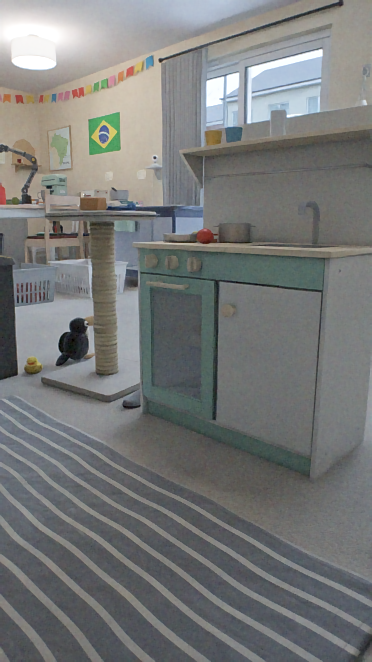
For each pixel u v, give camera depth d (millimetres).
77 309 3279
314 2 3525
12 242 5870
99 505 987
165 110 4701
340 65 3477
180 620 689
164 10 3781
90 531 900
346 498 1018
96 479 1088
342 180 1201
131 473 1107
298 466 1126
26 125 6218
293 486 1068
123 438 1312
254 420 1171
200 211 4102
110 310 1716
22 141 6203
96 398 1600
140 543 868
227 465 1164
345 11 3381
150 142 4962
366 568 806
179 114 4534
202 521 928
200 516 943
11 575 783
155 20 3975
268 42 3875
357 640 650
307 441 1074
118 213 1534
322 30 3585
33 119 6276
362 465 1158
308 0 3554
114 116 5275
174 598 734
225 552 842
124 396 1631
